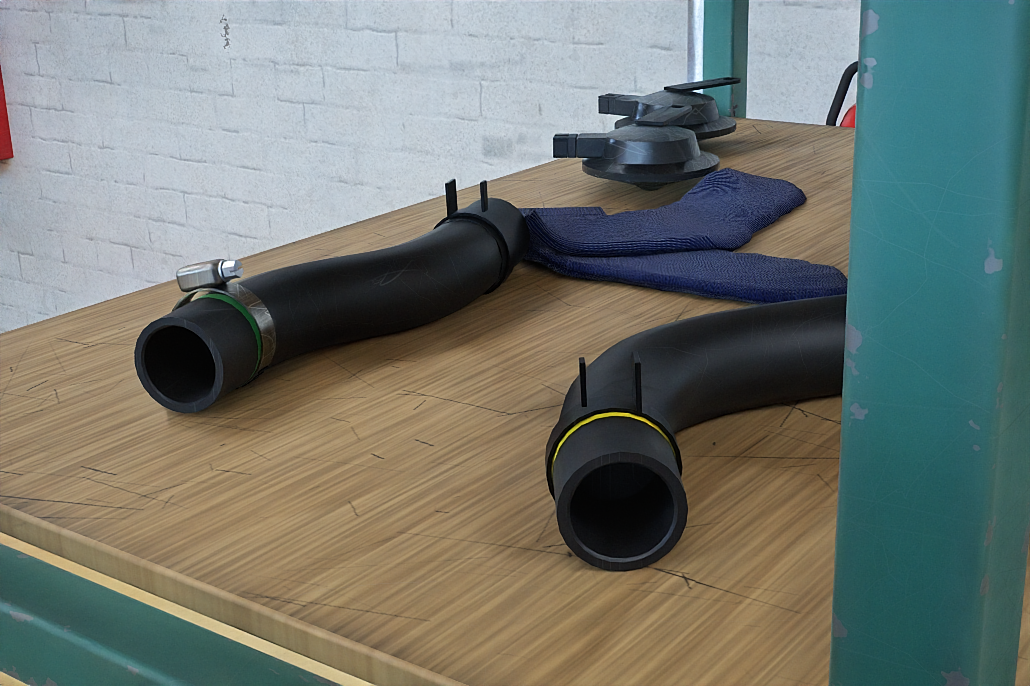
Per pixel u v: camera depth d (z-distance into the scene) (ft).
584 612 1.446
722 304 2.406
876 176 0.833
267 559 1.576
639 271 2.506
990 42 0.773
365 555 1.578
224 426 1.952
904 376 0.857
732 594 1.472
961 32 0.780
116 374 2.165
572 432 1.583
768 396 1.909
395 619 1.444
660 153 3.113
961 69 0.786
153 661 1.463
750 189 3.056
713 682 1.317
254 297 2.048
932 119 0.804
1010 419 0.854
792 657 1.354
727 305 2.400
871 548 0.904
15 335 2.361
